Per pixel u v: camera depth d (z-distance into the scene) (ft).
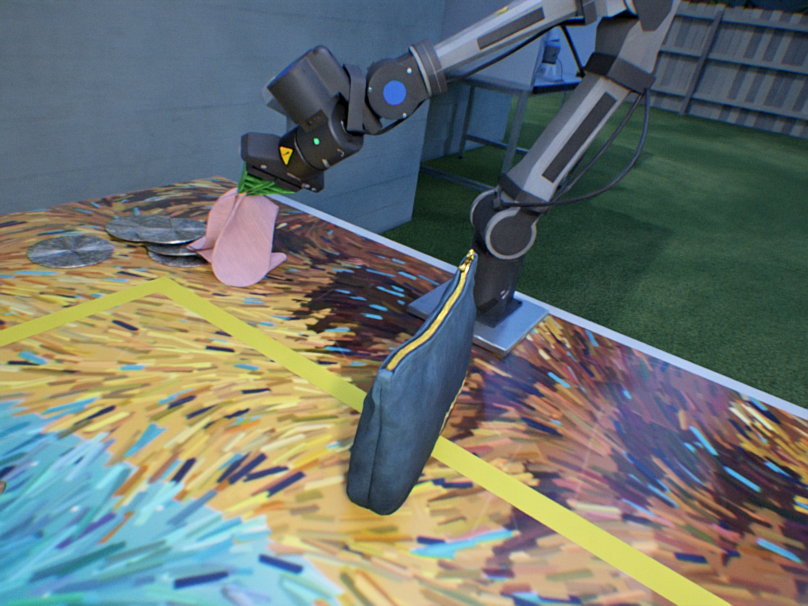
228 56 6.104
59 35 4.674
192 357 1.910
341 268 2.685
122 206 2.966
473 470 1.628
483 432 1.782
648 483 1.687
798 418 2.111
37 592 1.154
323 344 2.092
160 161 5.897
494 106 17.729
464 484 1.576
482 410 1.880
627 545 1.470
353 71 1.889
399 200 10.351
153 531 1.311
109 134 5.337
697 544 1.509
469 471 1.622
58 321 1.982
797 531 1.604
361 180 9.087
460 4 10.402
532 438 1.791
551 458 1.722
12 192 4.829
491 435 1.775
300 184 2.218
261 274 2.437
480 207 2.273
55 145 4.973
